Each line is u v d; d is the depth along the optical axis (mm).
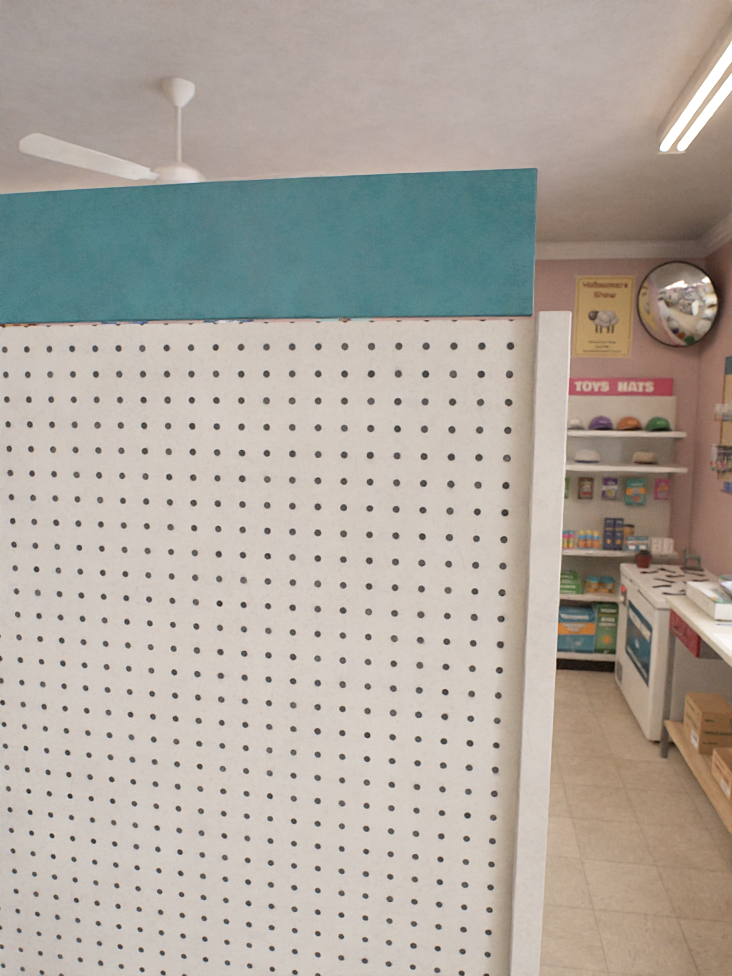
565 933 2382
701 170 3412
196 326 654
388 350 629
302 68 2461
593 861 2780
